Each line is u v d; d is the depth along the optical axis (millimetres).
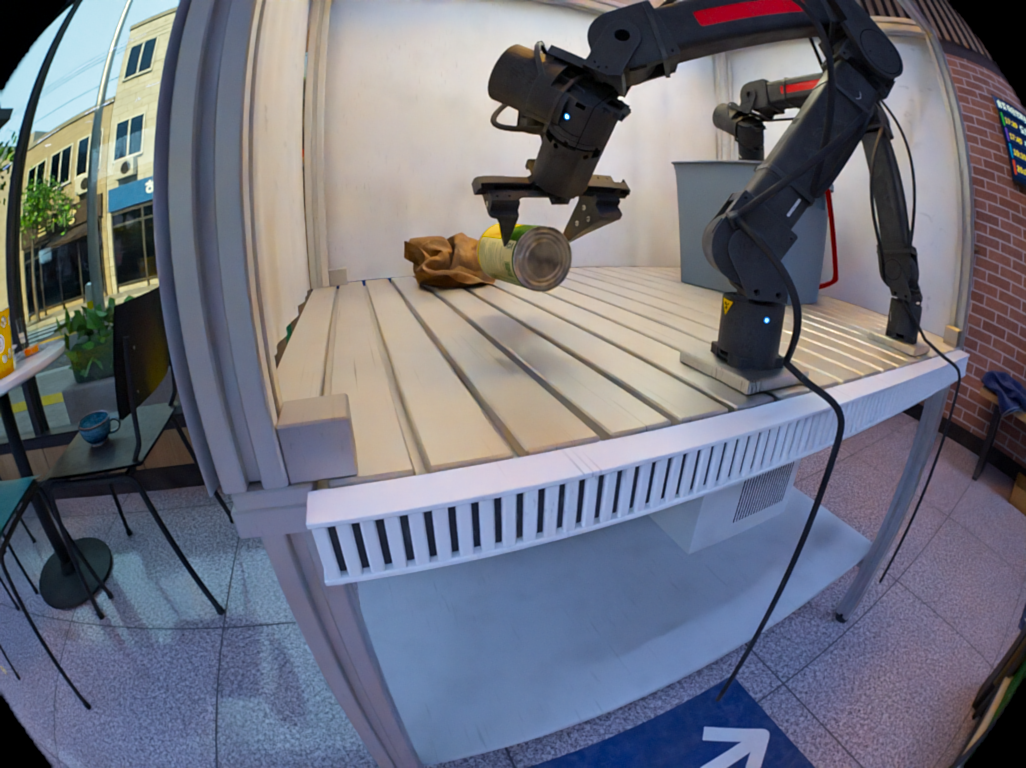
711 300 739
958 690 441
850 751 494
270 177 440
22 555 831
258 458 213
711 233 341
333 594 271
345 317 610
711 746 636
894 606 840
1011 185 841
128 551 1071
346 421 225
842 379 377
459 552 243
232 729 629
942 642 635
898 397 392
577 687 609
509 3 805
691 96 1041
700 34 268
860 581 818
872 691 620
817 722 609
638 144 1055
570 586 826
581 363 413
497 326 541
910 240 437
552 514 252
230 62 138
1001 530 900
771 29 245
